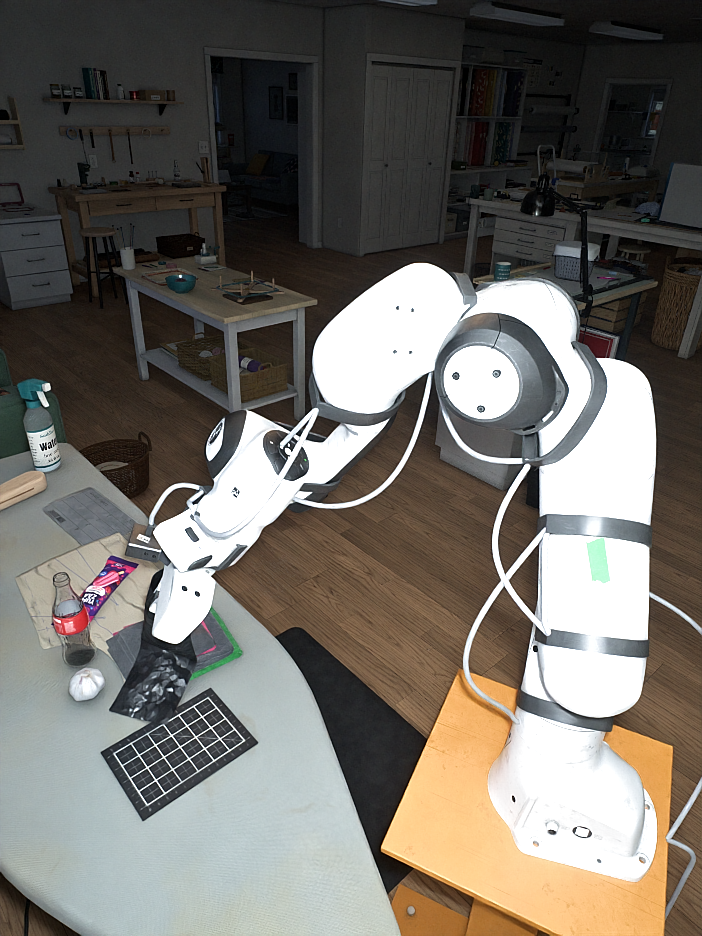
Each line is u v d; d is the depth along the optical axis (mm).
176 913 746
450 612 2507
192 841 818
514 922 985
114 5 5815
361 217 7761
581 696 637
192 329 5367
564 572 660
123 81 6106
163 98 6259
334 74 7341
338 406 721
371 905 760
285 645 2321
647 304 6507
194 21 6317
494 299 599
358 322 655
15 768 897
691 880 1666
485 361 545
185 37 6319
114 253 5700
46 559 1294
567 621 654
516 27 8365
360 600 2550
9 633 1117
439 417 3471
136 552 823
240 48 6718
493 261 6235
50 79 5710
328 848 816
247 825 838
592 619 642
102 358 4728
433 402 4235
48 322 5403
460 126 8913
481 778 924
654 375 4792
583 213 3052
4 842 809
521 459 650
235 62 11652
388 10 6913
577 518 625
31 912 1552
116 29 5899
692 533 3026
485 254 8369
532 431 593
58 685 1023
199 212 7121
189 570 826
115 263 6169
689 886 1653
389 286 638
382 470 3443
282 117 11331
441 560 2787
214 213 6598
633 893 796
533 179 8130
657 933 758
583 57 10454
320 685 2169
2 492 1434
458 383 564
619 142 14067
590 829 815
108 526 1395
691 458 3674
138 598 1203
